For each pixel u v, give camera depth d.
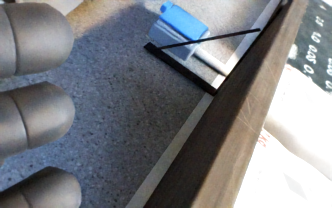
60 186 0.108
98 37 0.643
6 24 0.083
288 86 0.476
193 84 0.677
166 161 0.515
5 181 0.390
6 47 0.083
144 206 0.428
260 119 0.240
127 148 0.499
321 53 1.053
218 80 0.727
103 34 0.656
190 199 0.170
